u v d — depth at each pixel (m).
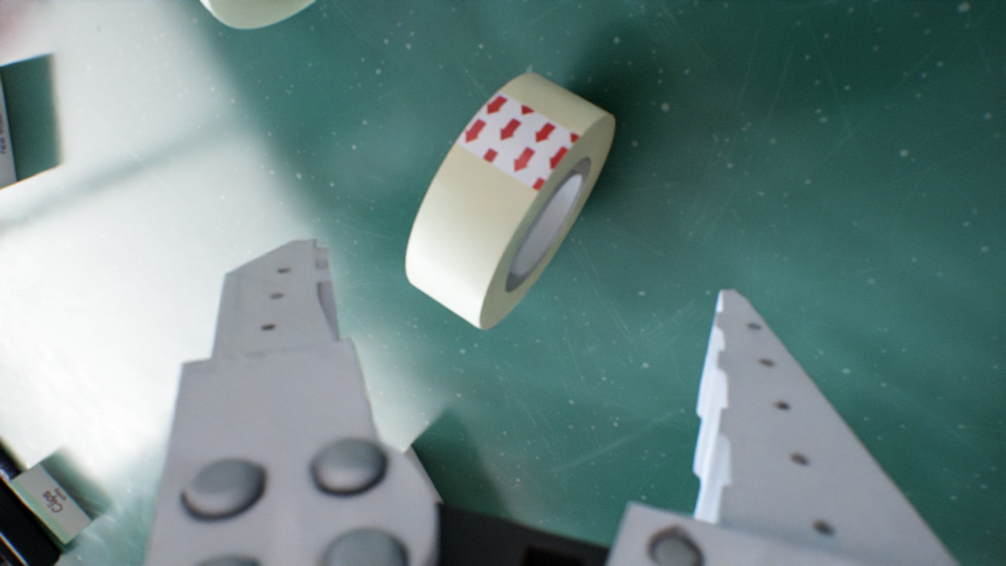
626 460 0.223
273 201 0.249
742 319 0.104
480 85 0.182
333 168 0.225
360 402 0.066
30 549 0.677
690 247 0.174
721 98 0.152
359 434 0.062
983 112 0.129
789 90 0.144
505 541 0.061
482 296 0.141
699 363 0.190
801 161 0.150
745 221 0.163
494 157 0.134
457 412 0.255
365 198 0.224
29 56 0.283
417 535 0.053
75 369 0.429
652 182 0.170
